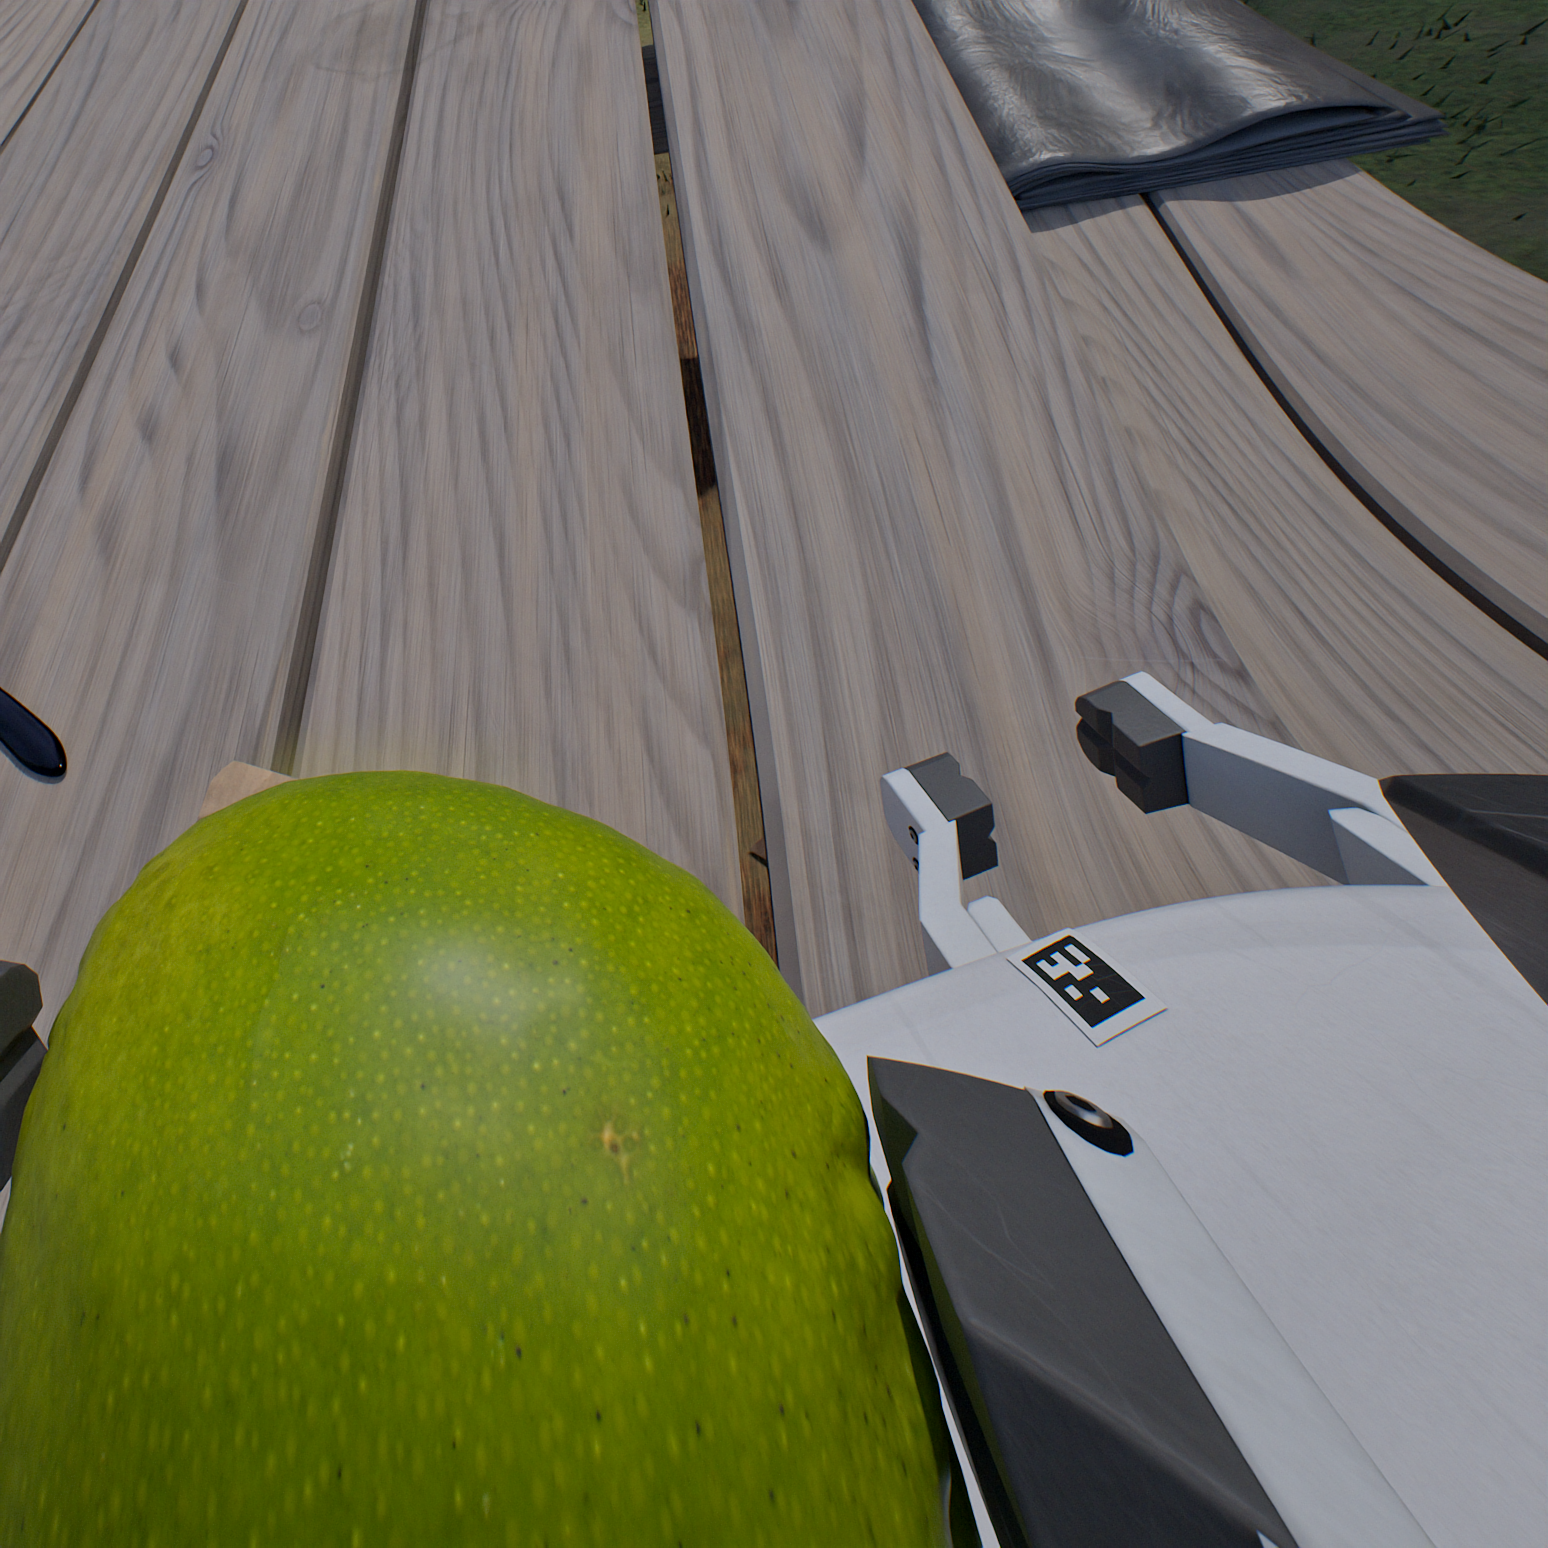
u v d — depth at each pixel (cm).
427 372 45.1
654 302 44.6
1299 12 155.9
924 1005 15.2
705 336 42.6
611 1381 5.7
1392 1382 12.8
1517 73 137.4
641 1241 5.9
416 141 58.7
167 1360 6.0
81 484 45.7
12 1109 9.1
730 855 28.7
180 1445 5.9
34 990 9.5
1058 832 26.5
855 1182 7.0
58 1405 6.3
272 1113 6.3
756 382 40.0
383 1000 6.7
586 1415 5.6
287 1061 6.5
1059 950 15.4
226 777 30.6
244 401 46.8
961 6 98.1
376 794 8.5
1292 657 55.5
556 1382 5.6
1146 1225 6.5
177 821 33.4
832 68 53.2
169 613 39.4
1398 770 51.9
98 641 39.4
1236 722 27.3
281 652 37.1
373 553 38.9
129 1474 6.0
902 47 53.0
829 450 37.0
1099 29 92.3
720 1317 5.9
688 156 51.2
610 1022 6.6
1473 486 60.4
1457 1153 13.8
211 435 45.8
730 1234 6.0
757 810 96.6
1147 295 74.9
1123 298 75.3
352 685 35.3
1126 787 19.8
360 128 61.2
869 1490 6.1
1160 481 64.4
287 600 38.5
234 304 52.2
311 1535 5.6
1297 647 55.8
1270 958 15.0
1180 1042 14.4
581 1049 6.4
